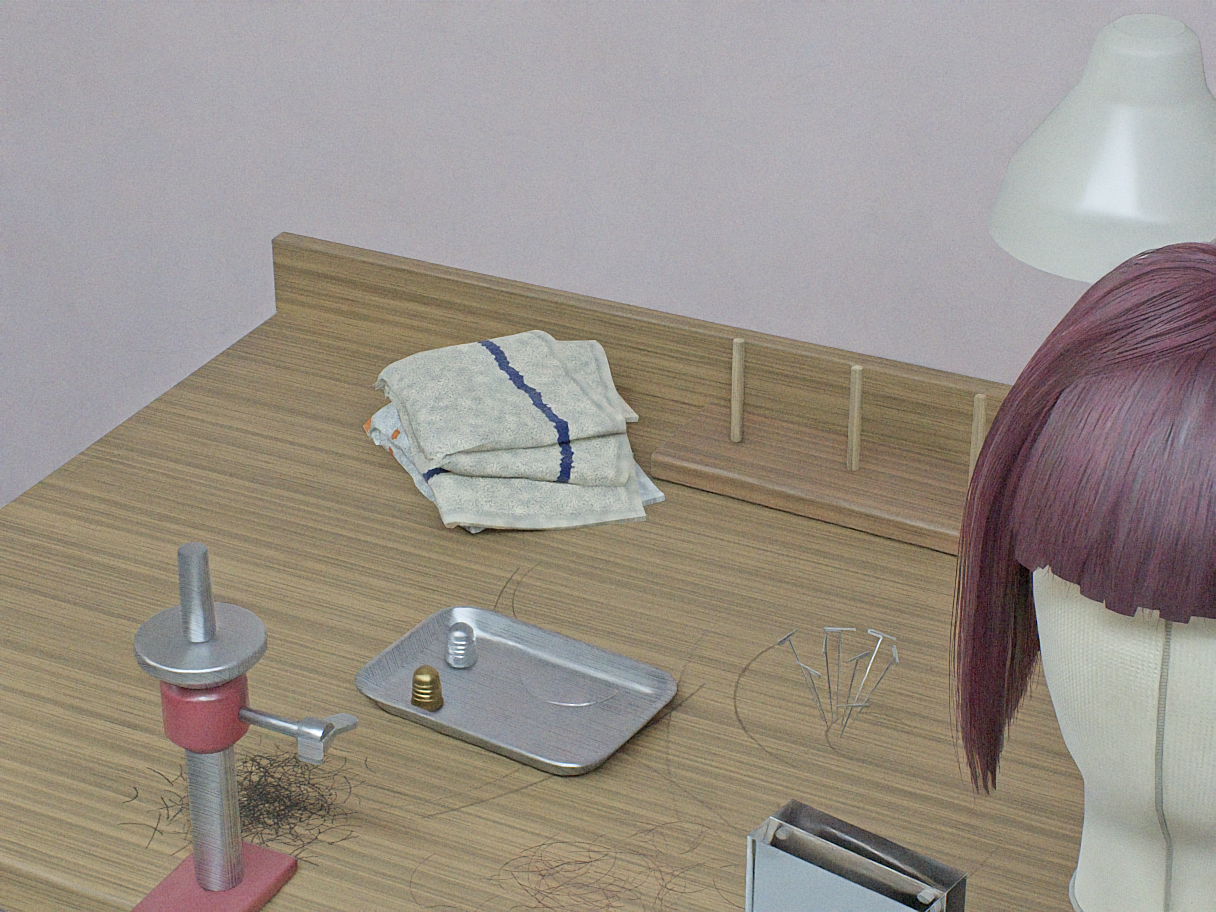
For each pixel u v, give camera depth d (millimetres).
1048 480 1013
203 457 1863
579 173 1911
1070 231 1307
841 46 1777
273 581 1719
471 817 1499
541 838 1482
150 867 1460
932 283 1821
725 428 1855
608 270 1935
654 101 1858
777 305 1884
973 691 1095
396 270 1995
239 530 1775
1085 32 1697
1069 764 1542
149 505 1805
